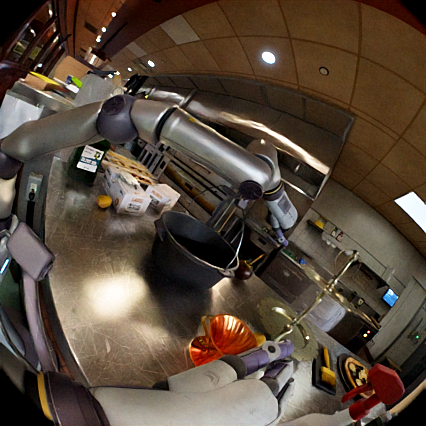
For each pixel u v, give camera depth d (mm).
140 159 3612
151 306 292
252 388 55
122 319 218
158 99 3605
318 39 669
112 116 202
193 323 317
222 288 532
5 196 153
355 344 1357
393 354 1128
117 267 321
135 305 267
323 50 743
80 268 239
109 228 416
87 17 1050
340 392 190
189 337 273
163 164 3223
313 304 405
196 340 271
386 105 718
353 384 209
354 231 2436
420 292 1514
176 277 406
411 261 1643
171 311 314
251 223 2948
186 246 634
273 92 1717
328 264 2566
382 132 992
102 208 468
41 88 273
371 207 2325
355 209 2488
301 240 2898
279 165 3200
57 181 370
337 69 828
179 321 300
